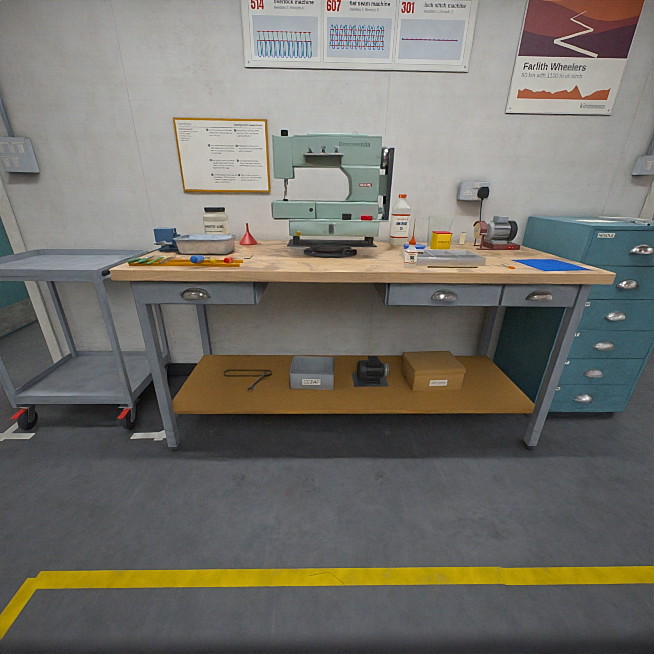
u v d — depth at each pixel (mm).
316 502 1284
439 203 1726
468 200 1722
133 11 1395
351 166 1288
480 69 1498
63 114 1537
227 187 1666
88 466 1433
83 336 1992
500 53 1476
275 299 1921
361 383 1690
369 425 1702
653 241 1382
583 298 1254
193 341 2019
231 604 968
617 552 1122
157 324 1970
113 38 1430
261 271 1148
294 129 1579
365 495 1316
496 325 2014
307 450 1536
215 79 1495
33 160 1594
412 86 1519
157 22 1411
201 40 1438
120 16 1401
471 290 1220
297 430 1661
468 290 1220
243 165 1627
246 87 1509
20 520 1200
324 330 2006
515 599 990
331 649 64
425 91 1528
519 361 1833
